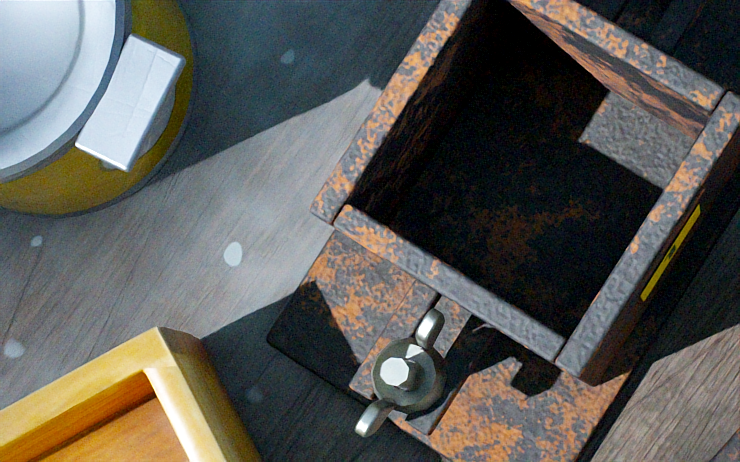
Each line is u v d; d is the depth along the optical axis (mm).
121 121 574
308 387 642
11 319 660
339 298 635
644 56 556
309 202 648
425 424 588
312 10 654
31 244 661
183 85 642
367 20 651
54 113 575
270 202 650
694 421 621
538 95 631
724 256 625
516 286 626
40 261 660
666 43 588
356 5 652
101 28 575
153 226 655
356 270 635
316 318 635
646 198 622
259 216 650
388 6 650
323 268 637
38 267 660
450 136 634
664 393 623
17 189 601
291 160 650
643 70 556
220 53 658
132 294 654
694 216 579
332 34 652
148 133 573
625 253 552
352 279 635
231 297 649
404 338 591
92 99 574
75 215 656
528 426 621
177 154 657
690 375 622
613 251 622
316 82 652
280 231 648
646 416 623
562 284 624
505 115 632
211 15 660
